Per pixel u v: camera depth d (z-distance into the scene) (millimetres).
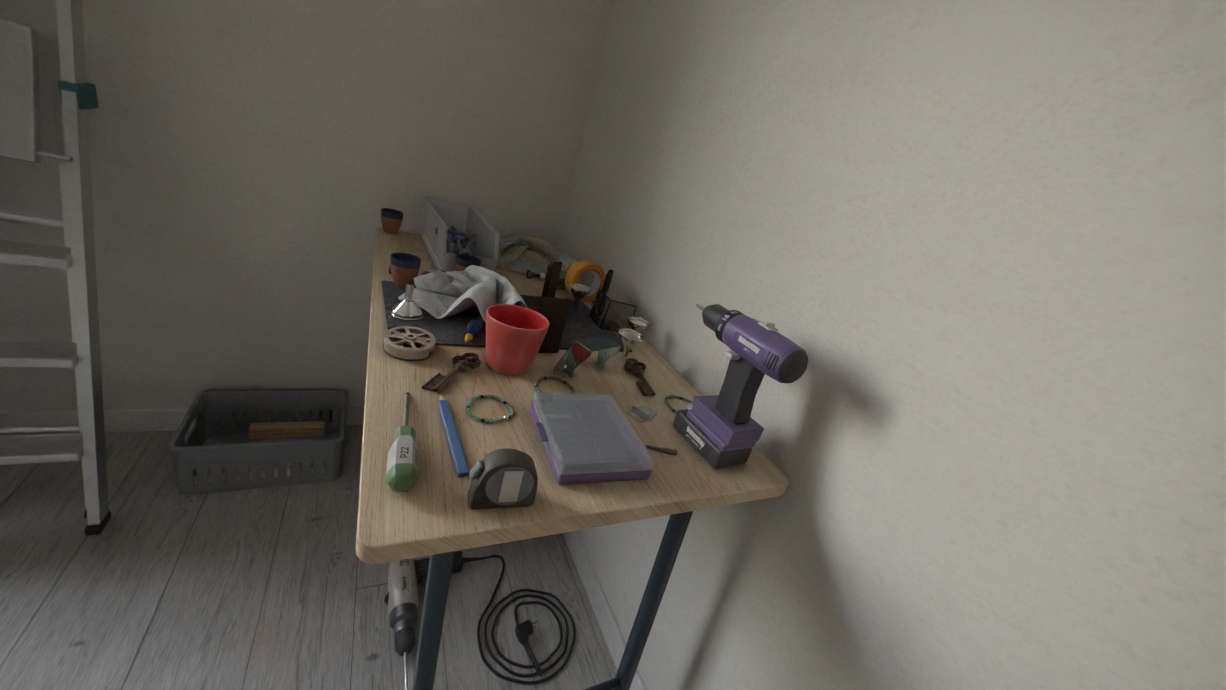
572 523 513
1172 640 384
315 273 1412
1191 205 389
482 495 472
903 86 611
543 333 745
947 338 547
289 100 1199
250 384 1479
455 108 1370
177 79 1094
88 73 1030
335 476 1427
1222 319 371
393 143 1343
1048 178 473
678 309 1026
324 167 1298
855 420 643
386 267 1057
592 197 1471
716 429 673
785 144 783
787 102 785
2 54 864
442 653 1069
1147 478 402
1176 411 390
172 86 1096
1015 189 497
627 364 919
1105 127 438
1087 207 446
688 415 724
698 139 998
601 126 1443
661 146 1128
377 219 1417
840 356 669
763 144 828
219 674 918
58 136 955
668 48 1126
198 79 1110
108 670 876
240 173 1225
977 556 508
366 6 1179
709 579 886
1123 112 428
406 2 1210
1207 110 385
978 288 522
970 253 531
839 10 705
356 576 1178
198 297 1312
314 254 1387
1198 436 379
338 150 1294
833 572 659
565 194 1640
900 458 586
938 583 540
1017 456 482
